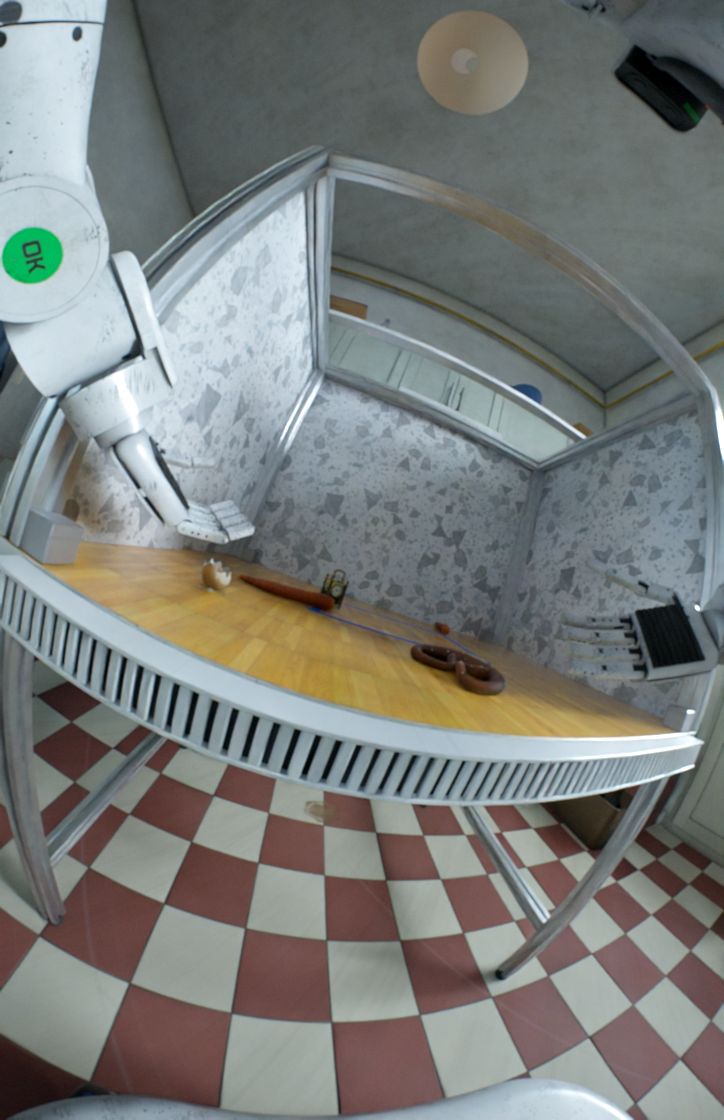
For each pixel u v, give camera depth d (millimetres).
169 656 138
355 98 519
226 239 202
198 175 995
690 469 388
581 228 925
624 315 312
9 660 126
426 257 1591
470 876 479
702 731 680
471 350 1842
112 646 117
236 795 592
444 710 205
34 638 106
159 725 118
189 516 238
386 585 858
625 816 248
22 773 121
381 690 212
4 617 101
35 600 111
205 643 173
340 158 220
